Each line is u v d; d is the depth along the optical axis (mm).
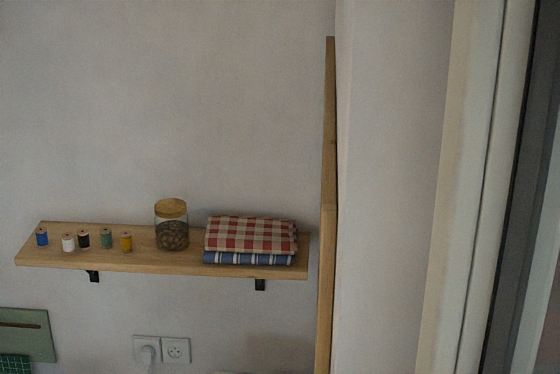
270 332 1869
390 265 601
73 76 1604
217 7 1521
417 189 571
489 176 453
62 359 1954
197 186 1703
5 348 1935
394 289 611
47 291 1859
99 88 1613
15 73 1609
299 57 1557
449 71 480
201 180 1695
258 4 1513
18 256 1613
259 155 1660
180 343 1889
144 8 1530
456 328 503
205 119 1630
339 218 730
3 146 1689
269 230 1628
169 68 1584
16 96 1632
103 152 1680
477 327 502
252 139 1644
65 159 1693
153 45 1564
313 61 1559
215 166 1678
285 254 1581
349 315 625
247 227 1636
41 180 1721
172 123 1639
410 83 534
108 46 1570
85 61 1588
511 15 409
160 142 1661
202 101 1612
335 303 762
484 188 457
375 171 566
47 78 1610
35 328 1853
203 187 1703
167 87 1603
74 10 1540
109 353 1933
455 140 452
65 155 1689
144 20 1541
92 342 1921
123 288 1839
